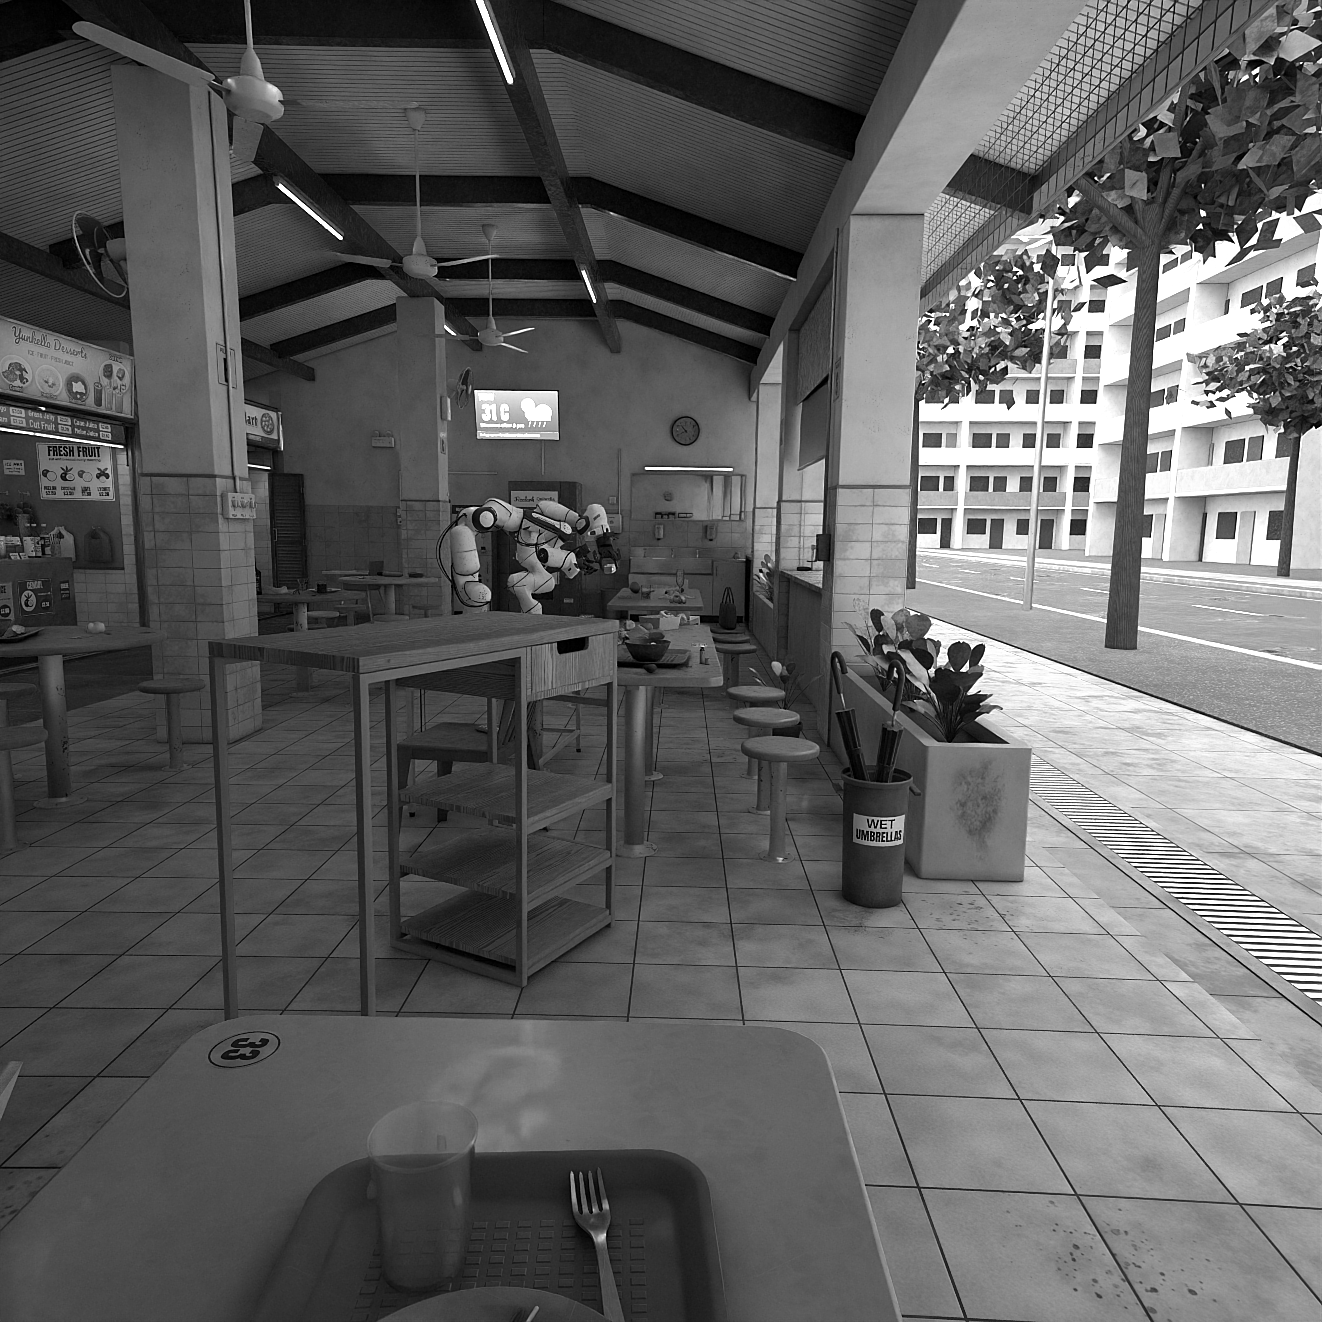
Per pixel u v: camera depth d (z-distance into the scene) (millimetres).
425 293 9860
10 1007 2505
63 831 3890
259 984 2623
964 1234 1738
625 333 12554
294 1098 864
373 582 8499
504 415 12556
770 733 4192
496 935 2790
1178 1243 1735
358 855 2070
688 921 3060
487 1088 880
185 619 5326
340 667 2033
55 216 7258
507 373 12666
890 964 2783
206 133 5114
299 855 3627
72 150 6498
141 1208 730
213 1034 970
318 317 11186
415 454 9913
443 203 7537
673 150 6359
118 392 9035
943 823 3430
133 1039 2350
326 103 3980
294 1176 763
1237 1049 2377
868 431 5286
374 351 12674
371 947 2101
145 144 4995
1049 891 3370
